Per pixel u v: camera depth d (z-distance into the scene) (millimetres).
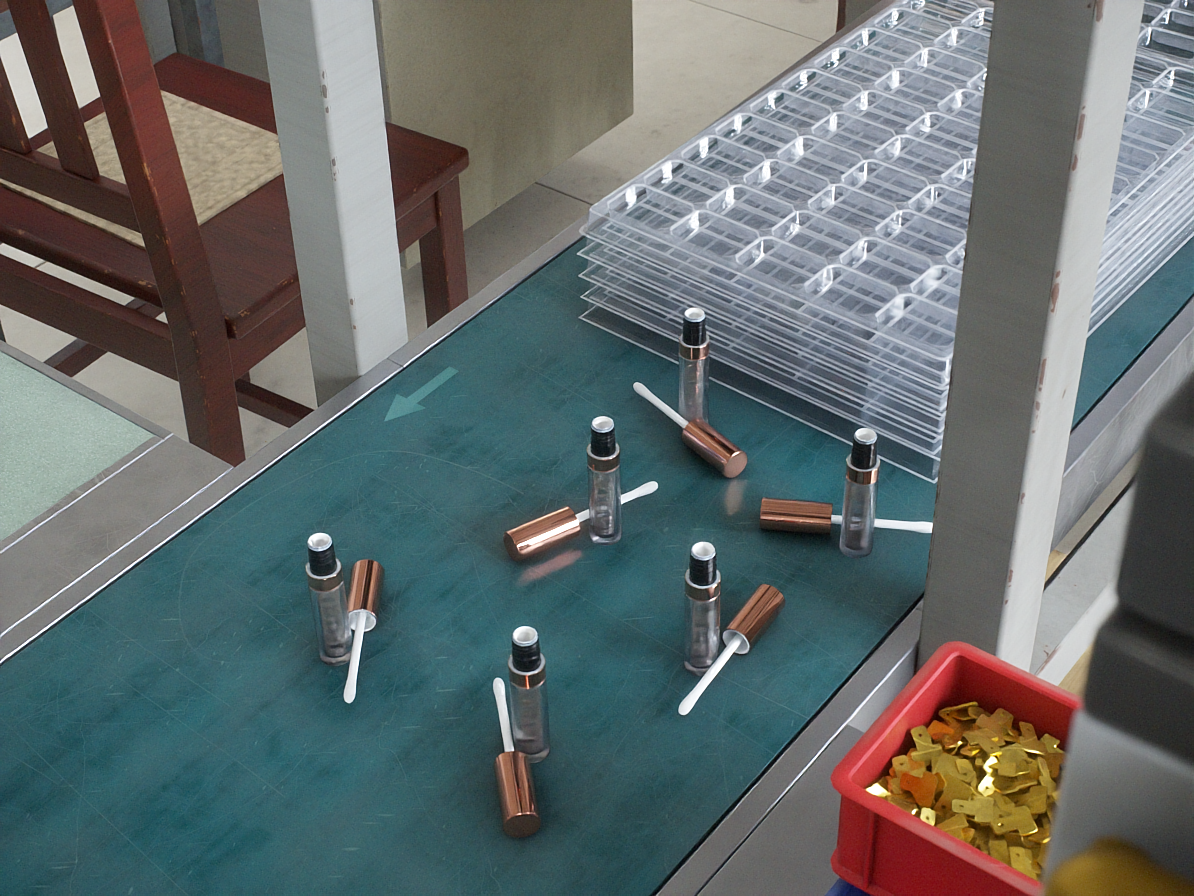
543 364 1195
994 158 806
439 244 2025
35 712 978
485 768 942
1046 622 1100
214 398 1781
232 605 1035
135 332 1805
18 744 962
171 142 1614
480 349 1209
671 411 1137
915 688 778
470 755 948
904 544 1059
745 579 1040
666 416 1152
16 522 1092
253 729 965
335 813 922
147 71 1561
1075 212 803
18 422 1163
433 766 943
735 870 888
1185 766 241
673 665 992
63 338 2514
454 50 2362
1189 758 239
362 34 1071
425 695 980
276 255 1839
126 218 1687
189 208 1662
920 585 1033
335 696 981
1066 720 775
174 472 1121
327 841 909
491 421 1152
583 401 1165
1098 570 1133
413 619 1023
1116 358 1184
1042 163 793
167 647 1012
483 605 1030
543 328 1224
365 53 1079
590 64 2611
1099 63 760
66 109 1638
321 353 1204
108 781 941
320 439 1143
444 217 2004
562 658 998
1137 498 227
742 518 1079
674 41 3104
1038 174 797
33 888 892
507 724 948
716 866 891
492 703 975
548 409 1160
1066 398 891
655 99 2960
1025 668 1012
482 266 2618
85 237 1872
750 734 954
